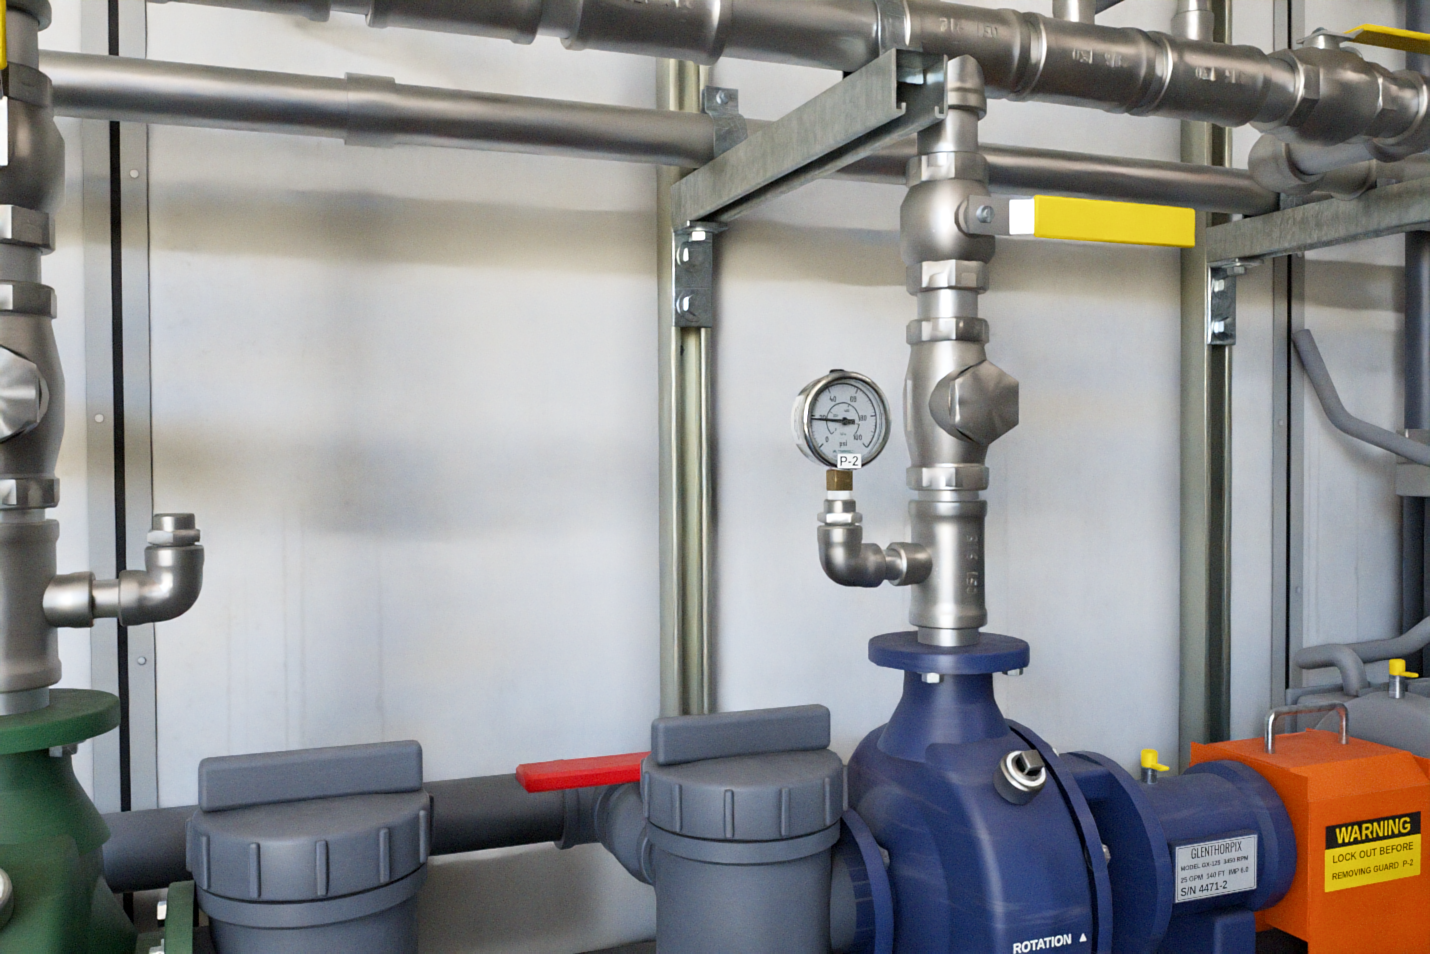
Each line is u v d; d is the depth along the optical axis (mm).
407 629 1134
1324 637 1546
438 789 1001
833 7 790
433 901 1147
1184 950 932
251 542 1084
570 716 1192
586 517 1194
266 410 1086
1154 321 1439
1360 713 1036
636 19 742
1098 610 1418
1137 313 1430
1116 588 1427
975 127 837
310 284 1097
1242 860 888
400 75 1122
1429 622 1314
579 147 1046
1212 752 990
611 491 1203
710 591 1198
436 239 1137
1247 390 1493
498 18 719
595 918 1205
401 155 1124
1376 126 970
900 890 804
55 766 641
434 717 1145
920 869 798
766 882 747
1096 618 1417
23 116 623
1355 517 1562
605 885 1208
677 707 1188
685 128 1071
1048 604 1392
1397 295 1581
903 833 816
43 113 637
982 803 774
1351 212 1225
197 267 1063
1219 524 1450
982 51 826
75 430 1031
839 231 1287
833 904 789
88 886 643
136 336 1044
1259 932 1046
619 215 1200
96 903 649
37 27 645
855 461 812
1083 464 1406
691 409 1228
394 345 1125
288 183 1089
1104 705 1424
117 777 1045
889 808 838
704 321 1184
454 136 1008
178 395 1060
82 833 641
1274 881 899
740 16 766
